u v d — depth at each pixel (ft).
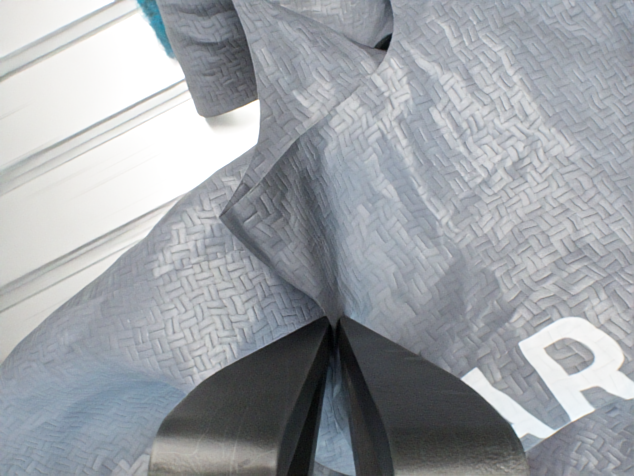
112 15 0.733
